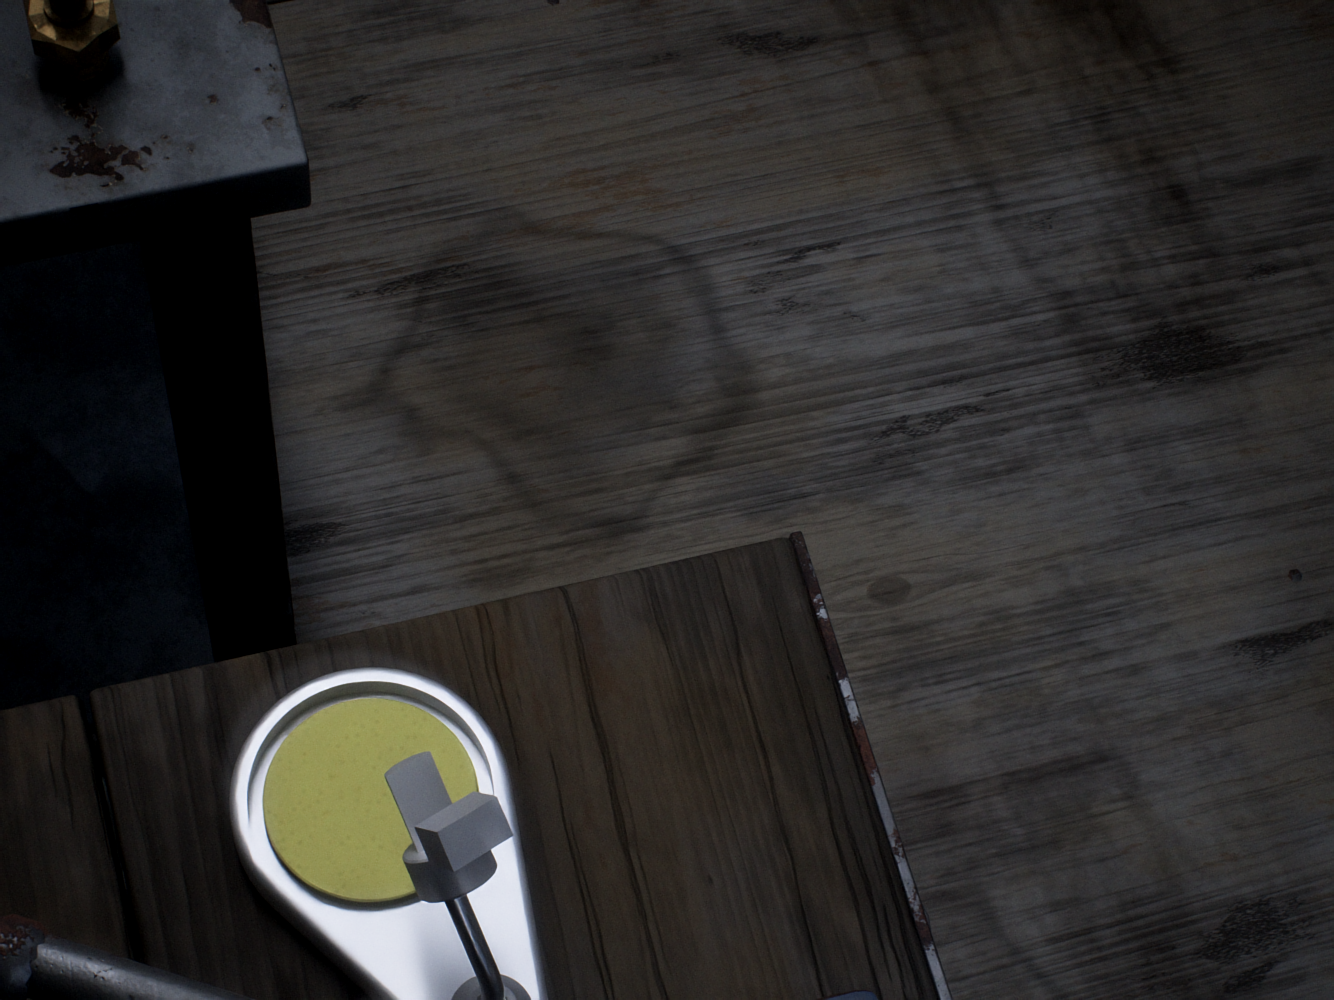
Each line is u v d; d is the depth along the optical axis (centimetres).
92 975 50.3
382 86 197.9
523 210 194.7
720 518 186.2
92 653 157.1
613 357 190.5
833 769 82.6
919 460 189.1
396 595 182.3
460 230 193.7
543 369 189.8
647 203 195.6
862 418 190.0
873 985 80.0
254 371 117.6
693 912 80.4
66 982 50.2
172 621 158.2
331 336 189.6
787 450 188.6
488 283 192.1
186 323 112.7
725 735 82.7
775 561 85.1
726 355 191.2
